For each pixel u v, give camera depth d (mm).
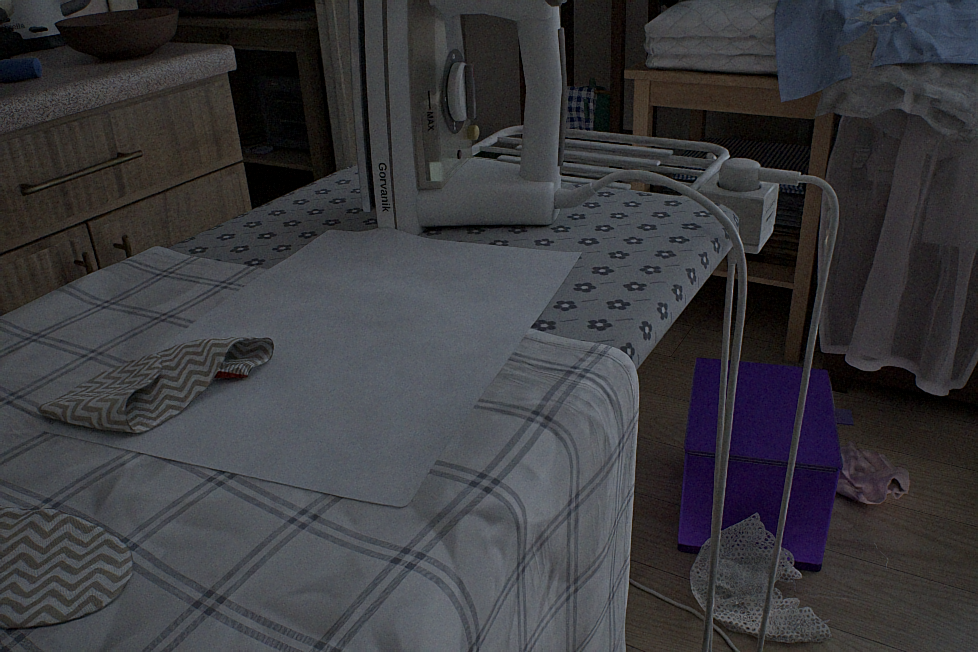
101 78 1188
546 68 608
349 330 514
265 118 3381
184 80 1312
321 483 382
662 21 1957
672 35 1951
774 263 2198
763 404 1581
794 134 2484
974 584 1467
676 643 1389
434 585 323
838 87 1746
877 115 1647
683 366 2182
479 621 338
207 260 625
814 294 2520
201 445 412
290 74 3272
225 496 377
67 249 1213
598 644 507
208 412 439
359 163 634
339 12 2557
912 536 1584
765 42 1875
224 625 309
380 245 638
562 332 504
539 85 615
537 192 642
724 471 731
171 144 1340
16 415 445
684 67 1997
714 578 791
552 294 549
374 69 607
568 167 830
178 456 405
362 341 500
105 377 471
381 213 648
